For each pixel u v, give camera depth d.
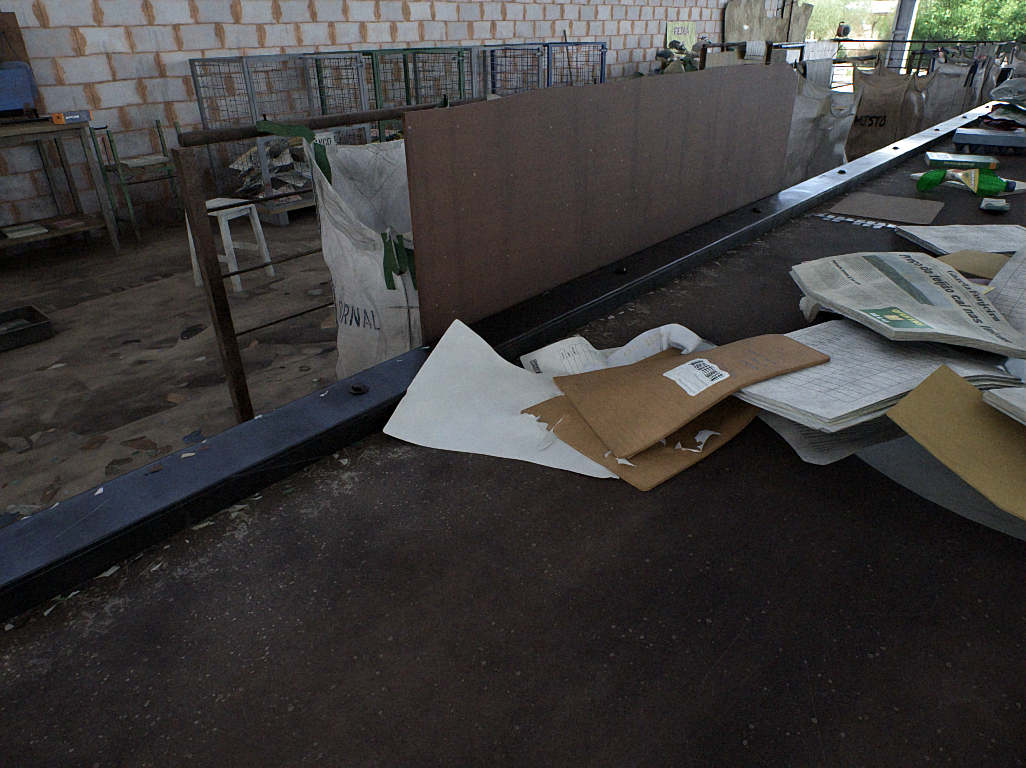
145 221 5.115
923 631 0.530
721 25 10.623
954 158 2.280
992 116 2.672
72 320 3.436
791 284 1.250
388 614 0.559
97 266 4.254
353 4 5.843
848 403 0.661
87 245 4.701
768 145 1.666
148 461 2.271
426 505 0.687
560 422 0.814
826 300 0.906
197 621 0.555
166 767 0.443
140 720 0.474
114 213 4.823
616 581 0.587
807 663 0.507
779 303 1.165
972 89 7.601
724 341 1.029
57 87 4.432
